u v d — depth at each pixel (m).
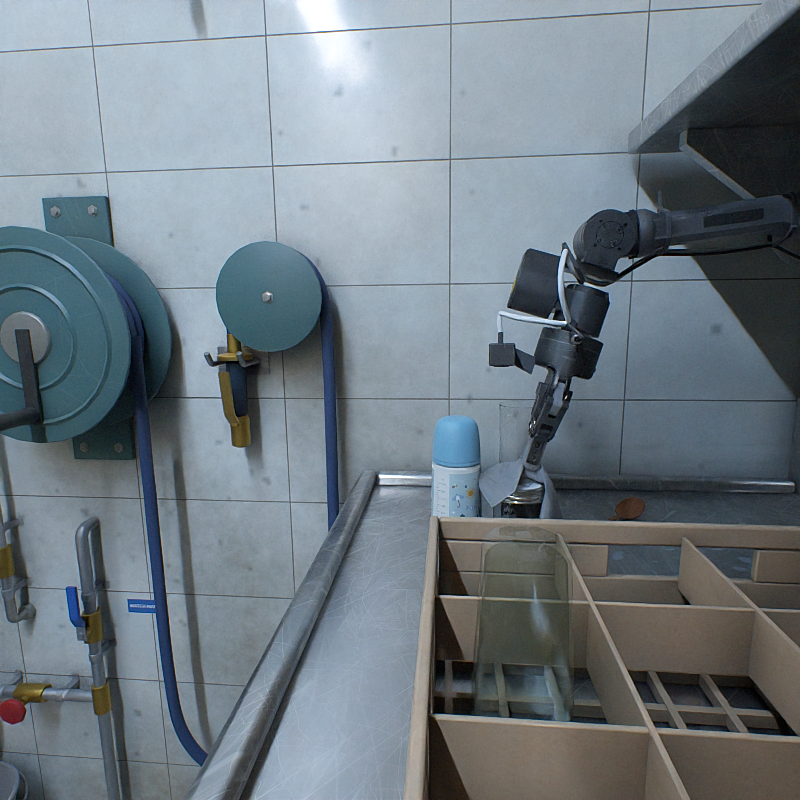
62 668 1.074
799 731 0.330
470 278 0.861
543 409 0.584
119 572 1.022
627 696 0.305
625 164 0.809
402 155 0.838
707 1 0.761
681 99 0.595
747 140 0.663
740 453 0.870
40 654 1.073
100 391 0.798
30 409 0.793
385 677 0.432
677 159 0.801
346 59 0.821
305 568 0.982
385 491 0.871
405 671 0.439
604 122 0.802
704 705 0.399
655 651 0.390
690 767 0.272
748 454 0.869
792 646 0.337
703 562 0.454
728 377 0.850
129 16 0.840
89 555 0.977
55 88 0.871
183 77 0.849
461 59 0.805
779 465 0.867
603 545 0.507
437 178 0.839
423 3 0.797
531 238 0.841
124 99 0.863
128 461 0.978
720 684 0.416
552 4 0.781
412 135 0.831
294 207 0.868
